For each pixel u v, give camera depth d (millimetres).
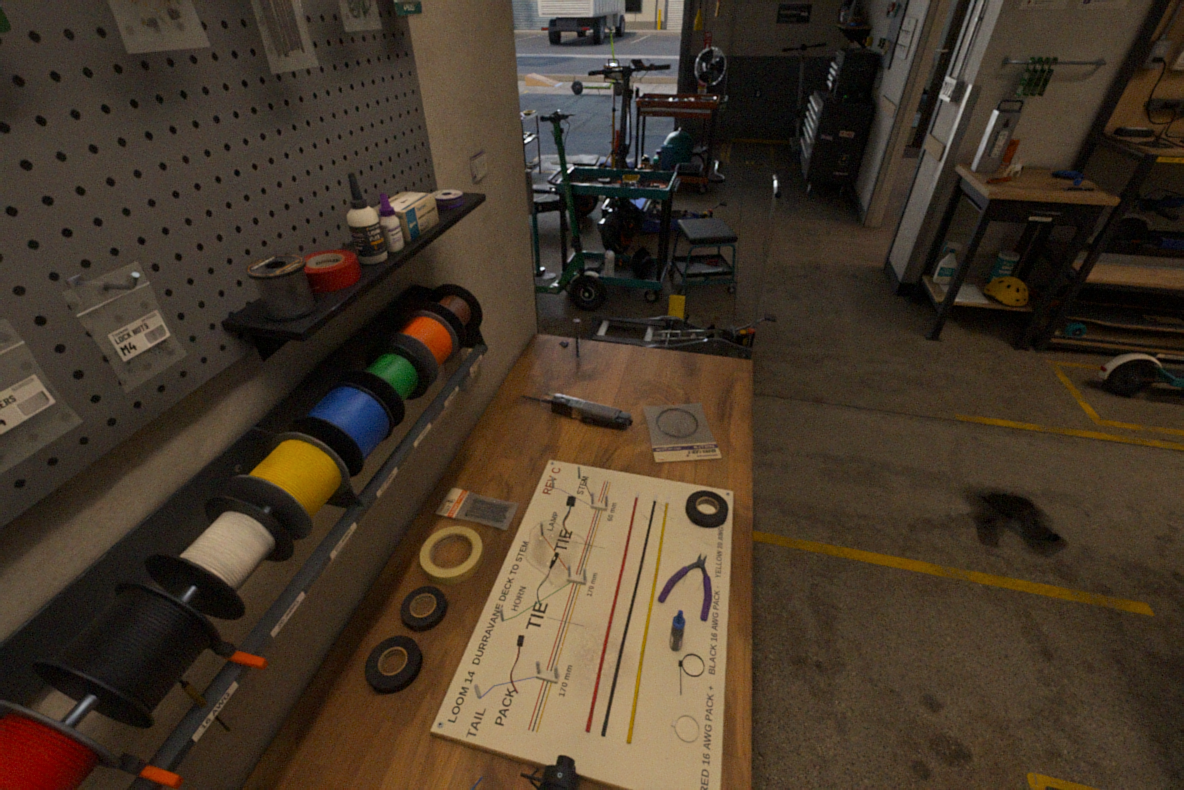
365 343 833
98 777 527
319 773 724
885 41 4806
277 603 574
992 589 1930
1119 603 1880
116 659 413
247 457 641
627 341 3126
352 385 678
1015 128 3080
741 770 722
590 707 769
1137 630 1802
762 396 2861
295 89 619
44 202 405
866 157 5163
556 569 957
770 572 1996
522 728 751
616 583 933
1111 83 2869
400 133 824
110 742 534
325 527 812
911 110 4307
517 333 1518
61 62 404
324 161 678
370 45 731
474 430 1289
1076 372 3008
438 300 934
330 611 853
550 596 915
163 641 437
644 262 3868
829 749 1529
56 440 434
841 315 3562
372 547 945
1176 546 2069
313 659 828
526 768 726
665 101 5233
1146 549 2060
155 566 492
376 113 763
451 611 912
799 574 1988
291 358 698
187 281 524
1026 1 2765
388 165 806
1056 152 3098
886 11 4871
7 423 371
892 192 5698
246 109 561
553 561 961
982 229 2888
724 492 1100
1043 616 1845
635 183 3316
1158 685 1659
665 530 1024
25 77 384
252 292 599
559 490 1109
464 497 1105
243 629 682
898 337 3330
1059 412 2727
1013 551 2059
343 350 784
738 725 766
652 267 3875
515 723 756
